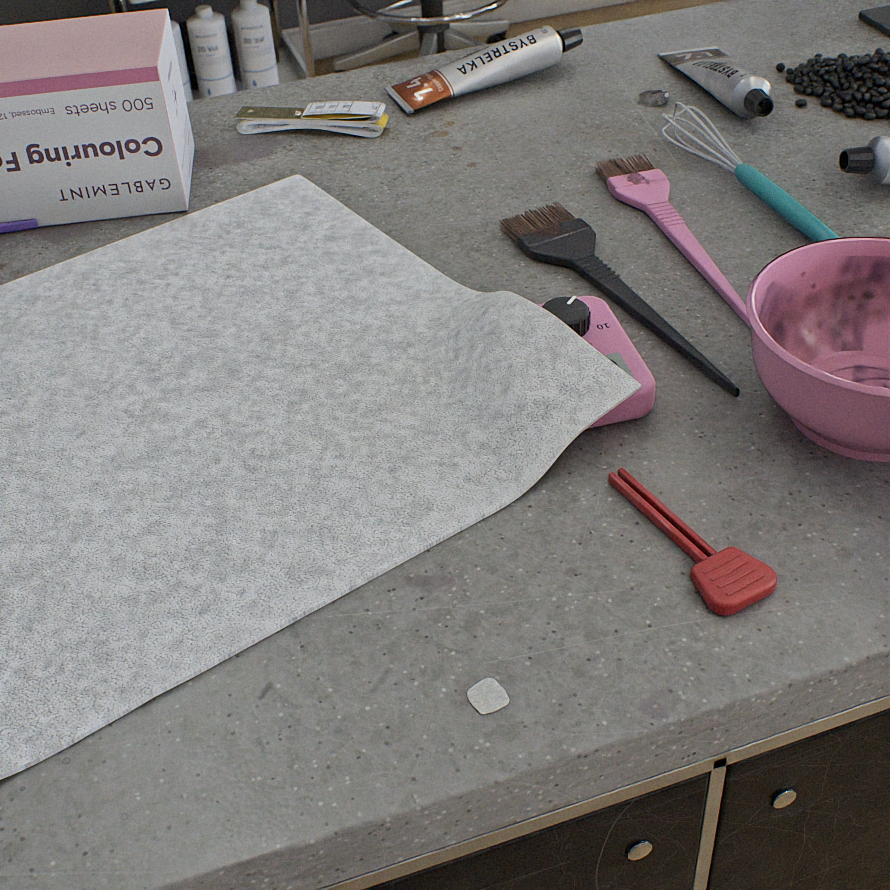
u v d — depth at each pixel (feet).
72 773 1.534
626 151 2.725
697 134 2.771
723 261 2.360
